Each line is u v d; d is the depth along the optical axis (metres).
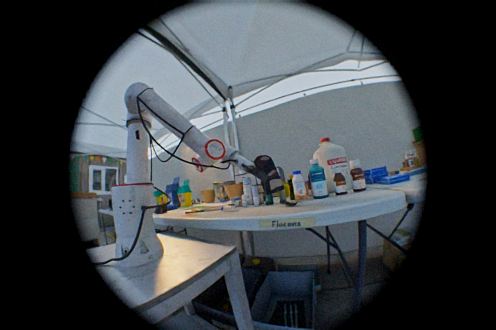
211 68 1.102
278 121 1.226
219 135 1.518
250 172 0.483
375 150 0.854
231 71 1.254
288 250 1.093
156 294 0.137
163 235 0.472
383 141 0.821
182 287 0.176
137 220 0.259
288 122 1.186
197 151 0.436
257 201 0.563
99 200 2.492
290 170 1.155
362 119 0.906
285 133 1.194
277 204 0.522
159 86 1.399
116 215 0.234
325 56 1.013
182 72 1.248
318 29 0.711
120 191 0.245
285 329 0.314
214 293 0.679
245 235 1.302
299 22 0.692
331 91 1.020
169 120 0.375
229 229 0.390
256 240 1.237
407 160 0.567
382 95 0.806
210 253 0.300
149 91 0.336
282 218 0.328
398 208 0.206
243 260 1.104
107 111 1.547
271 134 1.249
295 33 0.787
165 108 0.364
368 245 0.812
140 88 0.318
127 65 1.041
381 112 0.822
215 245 0.351
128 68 1.079
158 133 2.105
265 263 0.969
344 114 0.978
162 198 1.132
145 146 0.431
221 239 1.429
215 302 0.654
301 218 0.308
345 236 0.914
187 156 1.721
